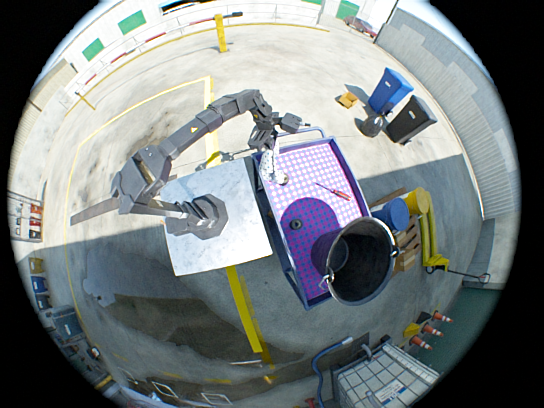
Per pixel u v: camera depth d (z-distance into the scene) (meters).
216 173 0.659
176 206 0.372
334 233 0.453
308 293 0.563
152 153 0.197
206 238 0.576
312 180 0.700
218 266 0.556
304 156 0.733
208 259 0.562
